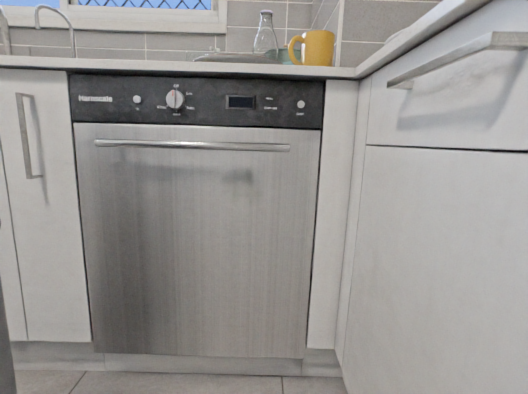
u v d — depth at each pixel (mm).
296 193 670
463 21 304
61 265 702
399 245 427
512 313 236
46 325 734
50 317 730
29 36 1151
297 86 621
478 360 270
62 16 1041
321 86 622
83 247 699
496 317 251
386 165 480
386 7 705
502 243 247
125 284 713
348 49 723
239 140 646
